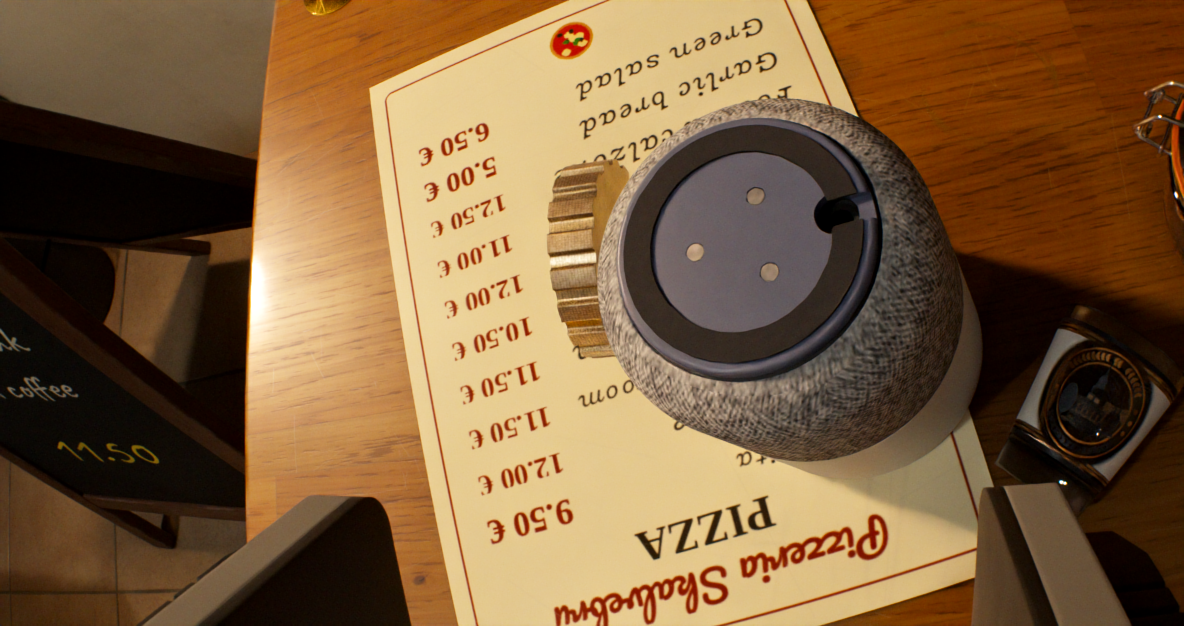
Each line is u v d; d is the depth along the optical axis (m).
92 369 0.761
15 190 0.849
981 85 0.357
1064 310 0.324
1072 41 0.349
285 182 0.456
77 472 1.070
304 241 0.441
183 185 0.937
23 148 0.695
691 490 0.349
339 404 0.409
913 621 0.312
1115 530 0.297
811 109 0.243
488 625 0.359
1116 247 0.323
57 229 1.114
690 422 0.245
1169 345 0.307
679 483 0.351
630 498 0.355
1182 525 0.289
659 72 0.403
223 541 1.307
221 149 1.473
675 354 0.236
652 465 0.356
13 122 0.609
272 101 0.476
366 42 0.465
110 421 0.874
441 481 0.382
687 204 0.245
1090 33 0.347
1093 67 0.343
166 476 1.007
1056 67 0.349
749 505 0.341
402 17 0.462
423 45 0.452
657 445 0.358
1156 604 0.061
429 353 0.400
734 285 0.234
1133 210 0.324
